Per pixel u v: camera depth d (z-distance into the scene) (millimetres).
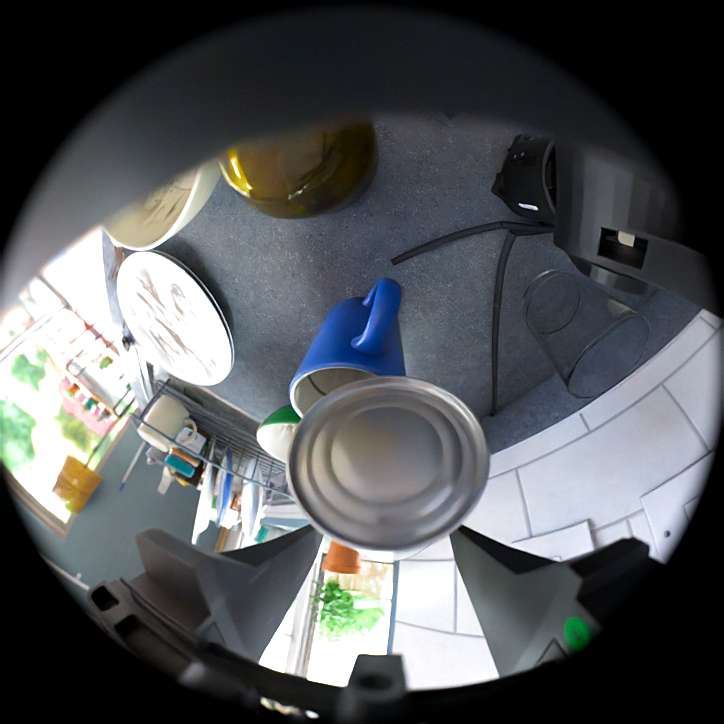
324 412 94
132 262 147
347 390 102
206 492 297
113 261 160
